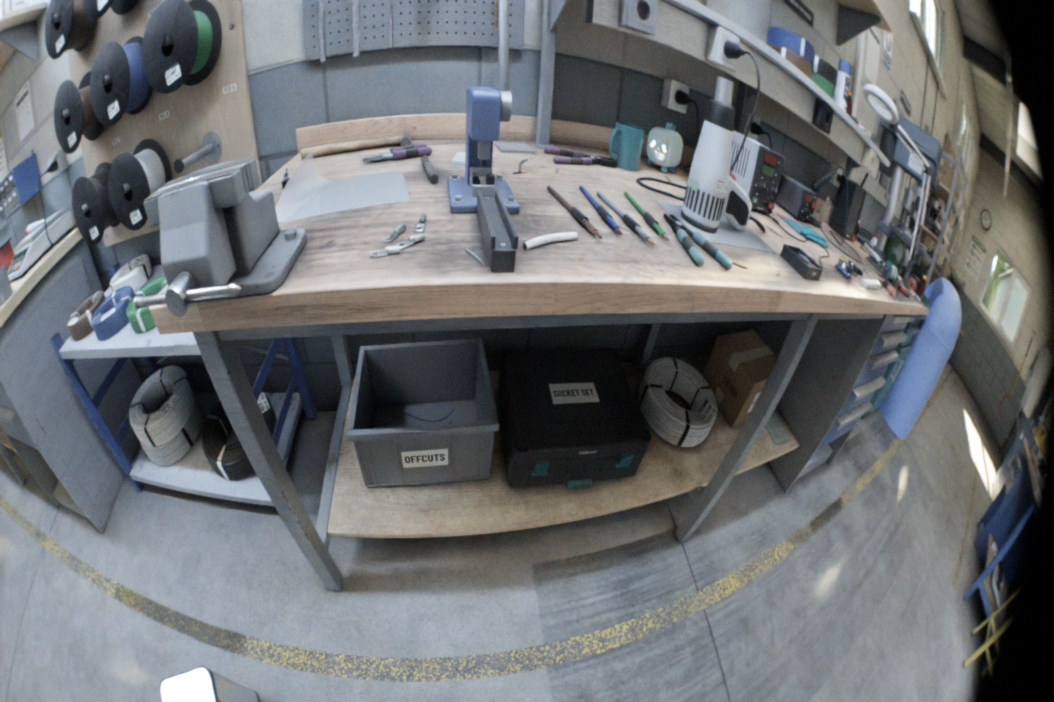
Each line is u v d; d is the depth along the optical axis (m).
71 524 0.780
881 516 0.769
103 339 0.665
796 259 0.469
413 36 0.767
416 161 0.736
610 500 0.947
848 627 0.534
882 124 0.693
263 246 0.394
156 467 1.017
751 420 0.711
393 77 0.832
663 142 0.803
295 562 0.973
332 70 0.799
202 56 0.623
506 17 0.421
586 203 0.573
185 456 1.081
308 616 0.856
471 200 0.518
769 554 0.890
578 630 0.853
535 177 0.665
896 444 1.020
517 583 0.971
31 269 0.559
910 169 0.566
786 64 0.539
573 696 0.717
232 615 0.803
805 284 0.438
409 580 0.973
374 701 0.710
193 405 1.155
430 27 0.758
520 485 0.975
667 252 0.456
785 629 0.670
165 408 0.995
